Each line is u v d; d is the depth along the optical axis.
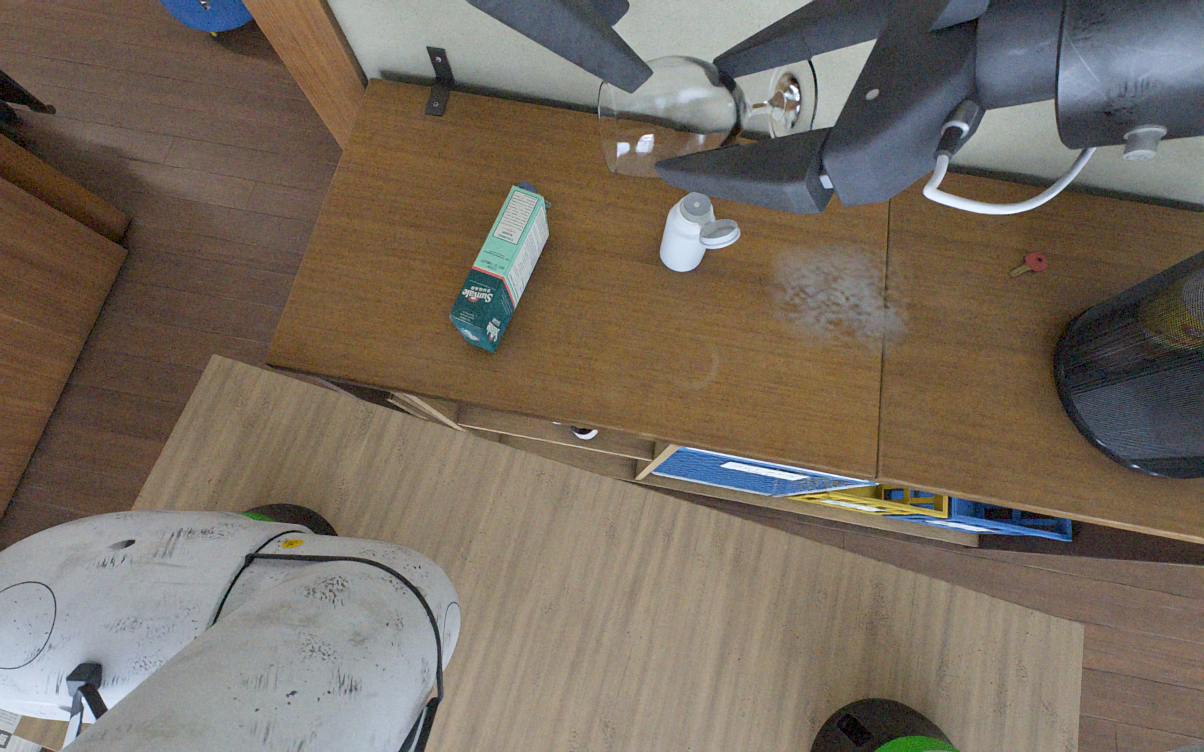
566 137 0.716
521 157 0.707
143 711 0.194
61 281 1.481
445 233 0.676
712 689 0.524
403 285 0.656
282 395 0.598
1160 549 0.953
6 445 1.420
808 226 0.683
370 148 0.708
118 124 1.794
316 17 0.663
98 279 1.582
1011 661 0.533
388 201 0.687
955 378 0.631
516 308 0.649
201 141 1.780
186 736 0.186
